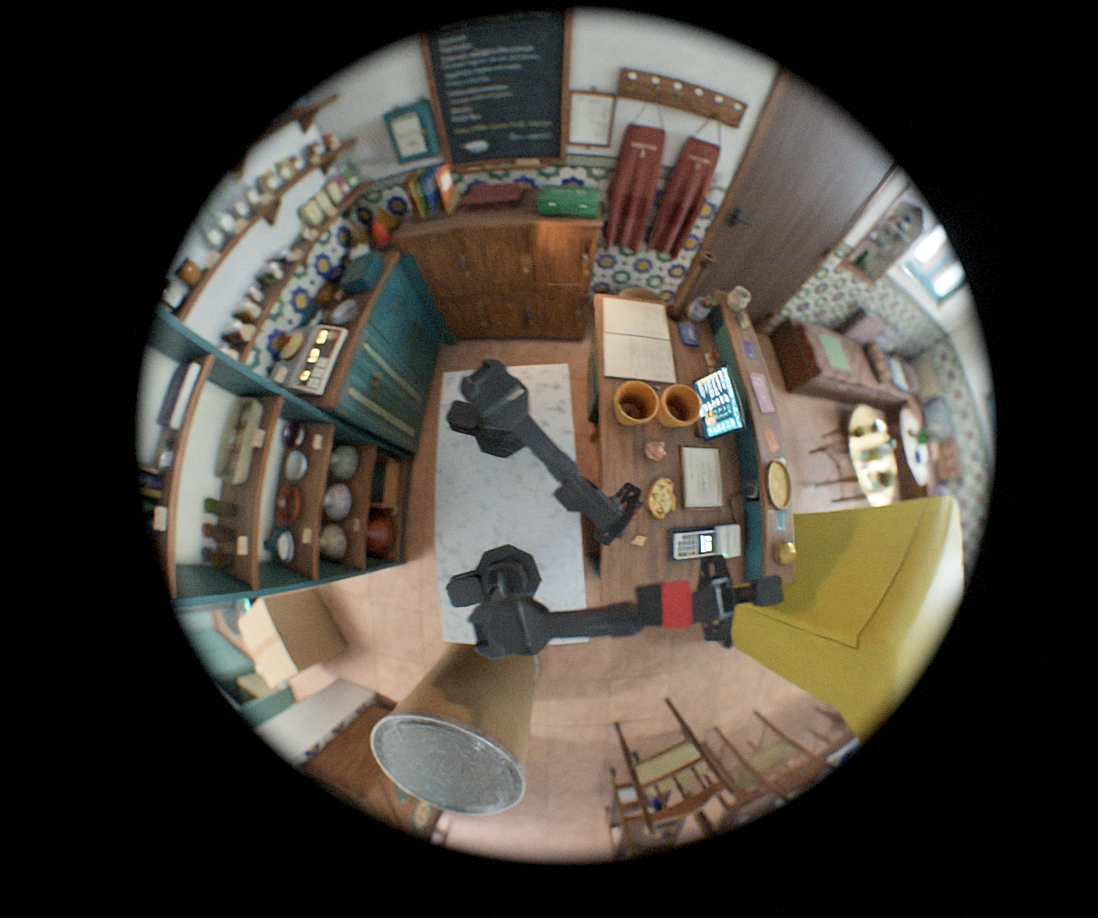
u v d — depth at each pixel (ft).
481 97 1.834
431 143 2.293
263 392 1.835
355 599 4.312
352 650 3.889
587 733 3.662
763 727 3.397
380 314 3.483
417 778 1.230
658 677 4.136
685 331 3.499
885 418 6.320
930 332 3.871
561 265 4.047
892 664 0.686
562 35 0.982
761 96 1.274
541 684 4.066
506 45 1.081
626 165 2.935
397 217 3.693
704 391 3.047
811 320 5.774
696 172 2.829
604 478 2.903
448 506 2.681
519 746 1.806
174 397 0.762
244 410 1.833
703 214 3.726
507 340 6.290
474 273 4.115
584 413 5.796
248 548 1.443
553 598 2.451
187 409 0.846
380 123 1.815
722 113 1.765
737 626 3.543
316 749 1.345
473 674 2.670
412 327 4.561
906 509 1.817
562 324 5.606
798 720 3.291
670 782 2.175
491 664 3.062
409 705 1.798
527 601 1.187
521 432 1.559
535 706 3.879
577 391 5.944
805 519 3.873
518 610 1.200
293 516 2.355
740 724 3.531
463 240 3.415
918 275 2.643
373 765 1.658
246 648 3.095
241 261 1.427
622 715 3.829
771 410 2.731
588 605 4.641
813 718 3.210
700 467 2.926
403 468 4.955
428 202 3.014
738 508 2.838
